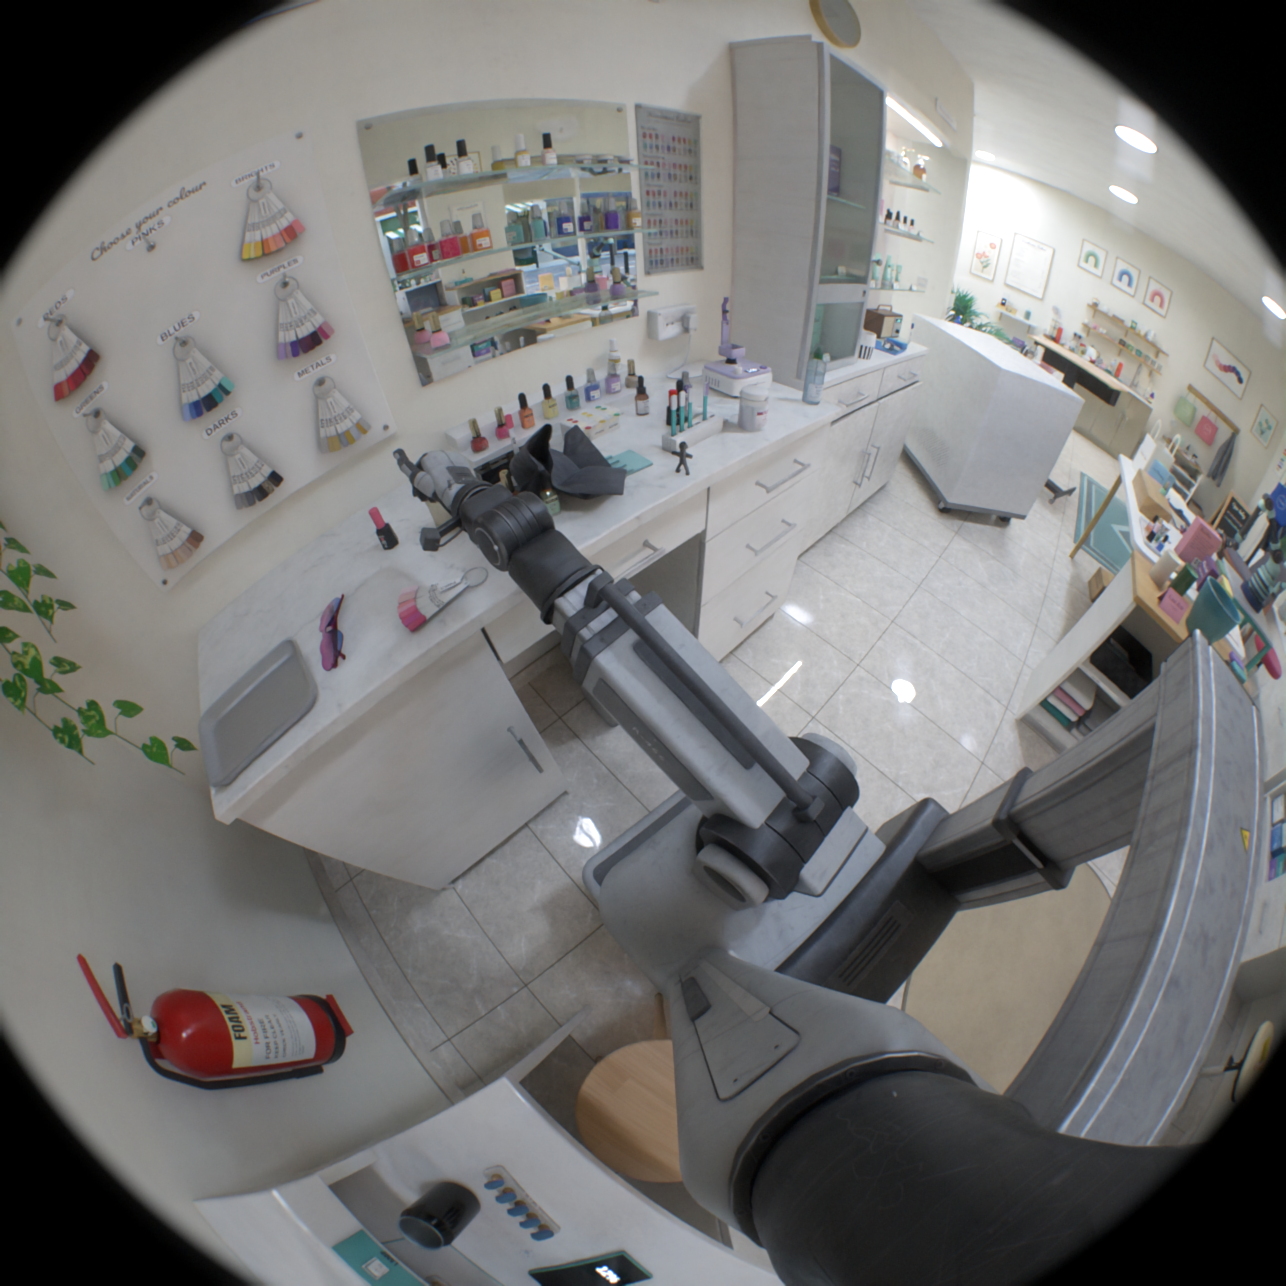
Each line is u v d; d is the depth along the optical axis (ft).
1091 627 3.343
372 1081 1.855
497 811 3.315
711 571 3.395
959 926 3.157
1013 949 2.871
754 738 1.200
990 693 4.660
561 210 1.871
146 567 1.511
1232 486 5.583
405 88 0.753
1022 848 1.037
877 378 4.400
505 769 3.022
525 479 2.320
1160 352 5.892
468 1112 1.043
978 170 6.520
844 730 4.552
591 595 1.278
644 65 1.210
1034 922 2.974
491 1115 1.046
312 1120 1.101
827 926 1.482
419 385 2.319
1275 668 2.333
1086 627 3.495
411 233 1.472
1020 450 5.198
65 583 1.058
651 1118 1.598
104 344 0.642
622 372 3.106
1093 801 0.774
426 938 3.428
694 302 3.264
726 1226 0.900
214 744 1.525
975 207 8.014
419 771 2.349
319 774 1.788
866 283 3.232
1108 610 3.042
